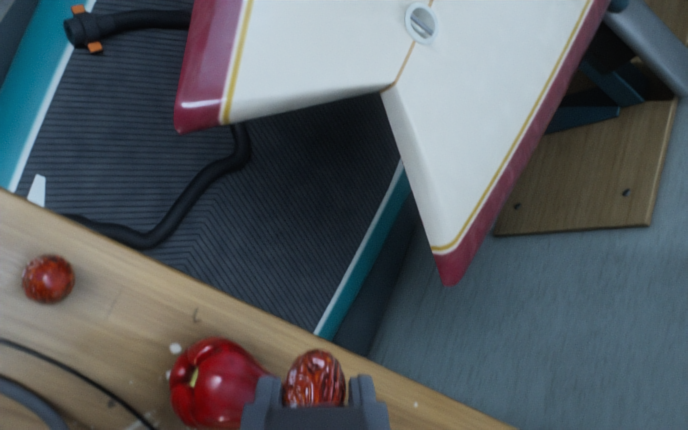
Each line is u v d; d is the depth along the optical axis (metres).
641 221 0.792
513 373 0.862
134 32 0.861
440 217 0.473
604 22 0.755
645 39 0.768
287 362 0.471
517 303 0.920
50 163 0.792
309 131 0.993
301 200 0.974
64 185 0.797
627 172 0.850
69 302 0.395
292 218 0.963
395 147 1.084
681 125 0.826
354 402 0.262
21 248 0.383
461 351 0.969
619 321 0.763
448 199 0.473
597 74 0.866
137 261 0.419
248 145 0.915
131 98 0.850
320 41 0.421
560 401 0.777
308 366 0.283
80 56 0.824
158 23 0.863
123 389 0.408
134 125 0.849
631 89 0.870
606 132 0.920
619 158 0.874
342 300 1.010
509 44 0.515
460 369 0.952
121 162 0.836
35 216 0.389
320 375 0.278
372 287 1.180
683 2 0.914
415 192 0.477
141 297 0.419
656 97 0.871
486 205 0.499
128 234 0.813
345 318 1.144
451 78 0.477
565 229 0.897
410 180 0.477
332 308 0.994
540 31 0.540
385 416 0.251
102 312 0.405
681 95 0.819
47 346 0.387
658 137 0.834
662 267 0.749
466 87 0.485
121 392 0.407
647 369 0.702
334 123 1.019
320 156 0.999
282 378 0.468
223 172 0.895
